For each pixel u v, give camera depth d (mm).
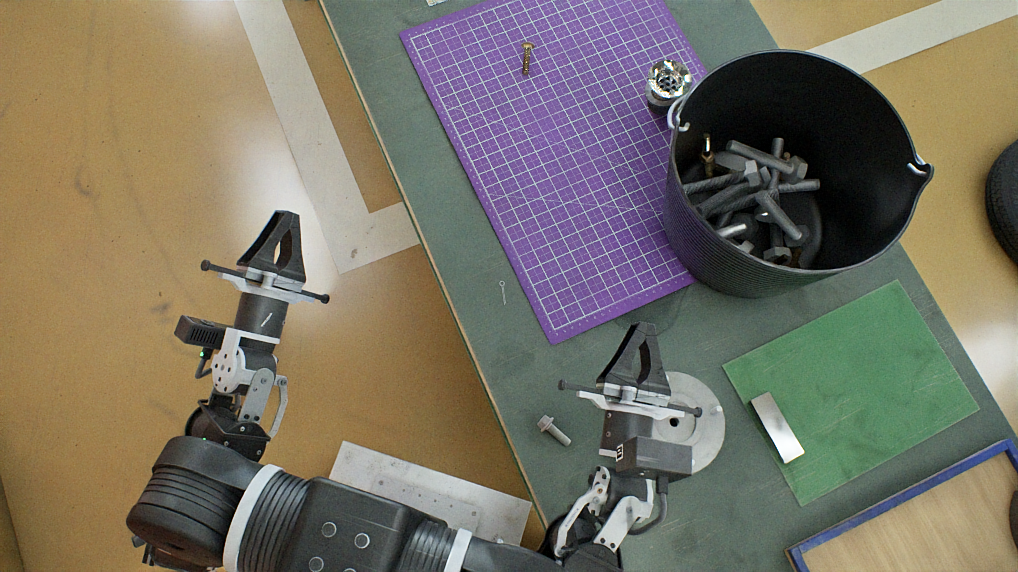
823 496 1125
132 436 1905
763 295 1173
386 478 1425
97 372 1951
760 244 1236
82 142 2148
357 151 2163
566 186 1262
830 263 1157
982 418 1167
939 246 2127
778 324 1204
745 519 1112
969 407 1169
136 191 2107
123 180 2116
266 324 917
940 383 1179
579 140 1288
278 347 1985
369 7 1361
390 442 1920
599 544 855
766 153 1190
